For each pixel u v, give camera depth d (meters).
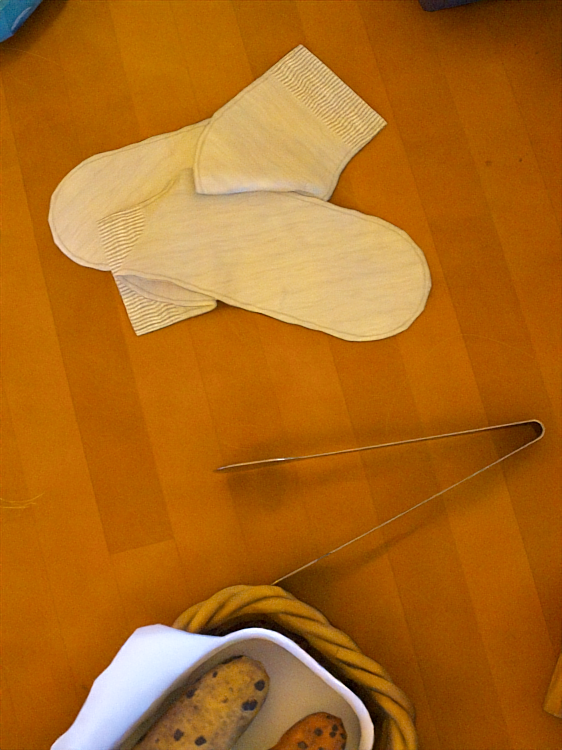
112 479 0.724
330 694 0.682
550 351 0.735
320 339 0.739
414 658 0.702
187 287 0.733
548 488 0.720
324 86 0.767
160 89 0.771
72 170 0.760
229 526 0.718
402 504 0.719
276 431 0.729
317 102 0.765
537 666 0.700
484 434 0.726
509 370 0.733
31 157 0.764
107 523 0.720
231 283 0.740
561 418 0.727
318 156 0.757
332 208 0.750
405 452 0.725
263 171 0.743
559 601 0.707
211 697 0.651
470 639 0.704
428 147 0.761
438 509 0.718
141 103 0.770
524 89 0.768
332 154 0.758
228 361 0.737
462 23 0.777
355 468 0.724
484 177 0.757
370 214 0.753
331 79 0.768
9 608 0.711
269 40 0.777
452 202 0.754
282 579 0.679
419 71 0.771
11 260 0.751
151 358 0.738
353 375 0.734
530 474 0.721
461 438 0.726
